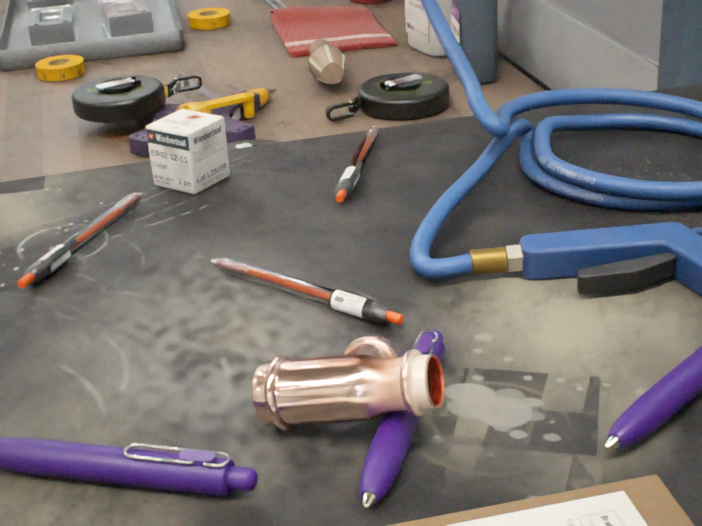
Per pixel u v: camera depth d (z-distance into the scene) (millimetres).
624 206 738
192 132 784
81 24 1699
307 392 519
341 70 1333
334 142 881
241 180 823
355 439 534
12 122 1329
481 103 779
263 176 827
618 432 506
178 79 1312
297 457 524
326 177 819
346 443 532
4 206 804
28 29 1548
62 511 497
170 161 801
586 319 620
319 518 485
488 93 1329
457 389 566
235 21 1679
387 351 548
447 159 838
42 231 762
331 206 773
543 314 627
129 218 774
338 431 541
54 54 1518
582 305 634
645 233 664
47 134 1285
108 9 1609
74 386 588
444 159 838
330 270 689
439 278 659
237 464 522
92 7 1790
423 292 658
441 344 582
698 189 721
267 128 1263
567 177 752
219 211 776
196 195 803
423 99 1252
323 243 723
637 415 512
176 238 741
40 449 512
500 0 1440
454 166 825
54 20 1570
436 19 854
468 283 665
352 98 1339
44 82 1462
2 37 1575
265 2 1772
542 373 576
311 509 490
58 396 580
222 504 496
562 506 476
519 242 669
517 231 724
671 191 721
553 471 505
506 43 1444
